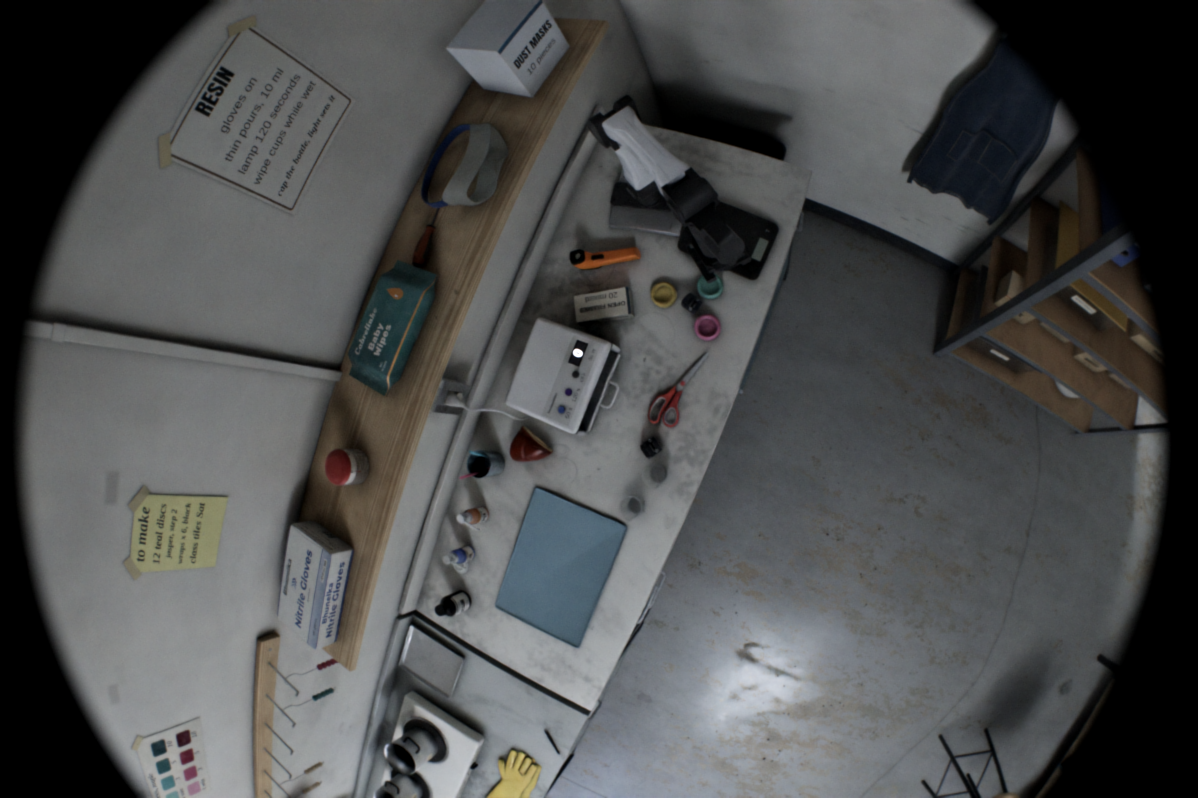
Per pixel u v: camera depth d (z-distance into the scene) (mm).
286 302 723
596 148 1356
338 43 543
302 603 841
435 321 836
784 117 1420
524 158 799
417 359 844
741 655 2061
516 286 1335
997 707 1645
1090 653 1464
